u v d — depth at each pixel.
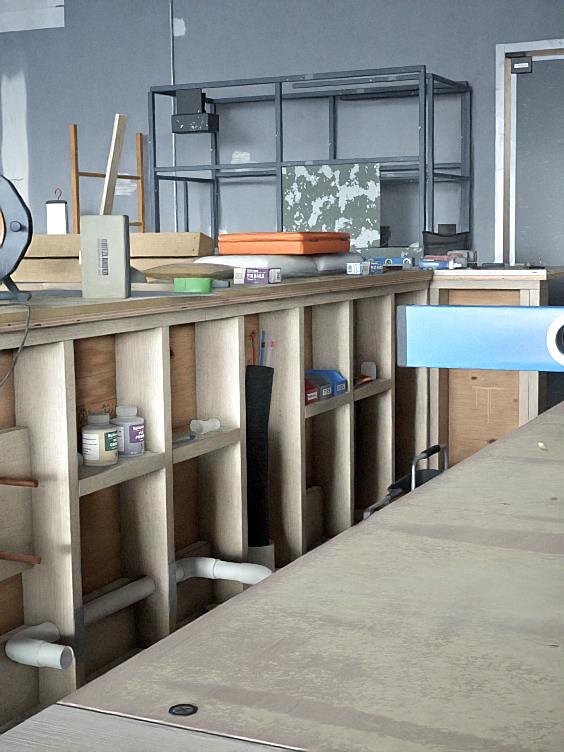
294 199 6.342
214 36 7.319
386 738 0.296
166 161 7.567
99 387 2.945
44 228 8.041
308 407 3.749
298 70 7.101
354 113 6.977
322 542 4.076
